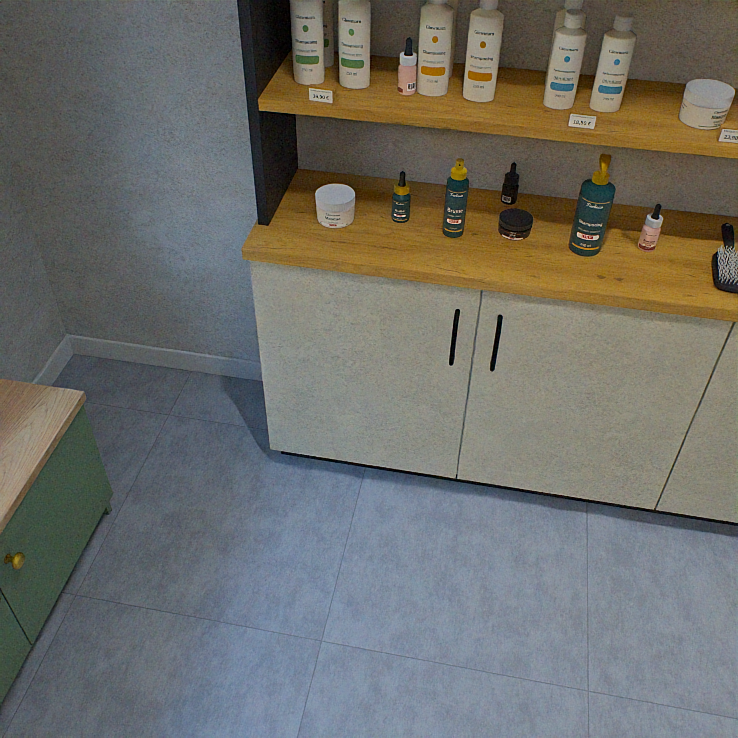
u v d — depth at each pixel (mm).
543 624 1871
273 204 1758
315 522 2071
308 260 1670
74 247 2240
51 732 1675
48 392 1778
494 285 1624
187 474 2180
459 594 1925
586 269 1646
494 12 1442
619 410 1805
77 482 1836
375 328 1778
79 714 1703
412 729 1690
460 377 1829
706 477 1897
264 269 1724
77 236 2210
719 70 1600
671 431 1818
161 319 2365
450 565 1983
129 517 2074
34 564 1696
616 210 1812
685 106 1478
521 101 1555
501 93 1580
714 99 1436
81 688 1744
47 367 2380
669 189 1790
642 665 1801
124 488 2142
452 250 1688
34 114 1971
